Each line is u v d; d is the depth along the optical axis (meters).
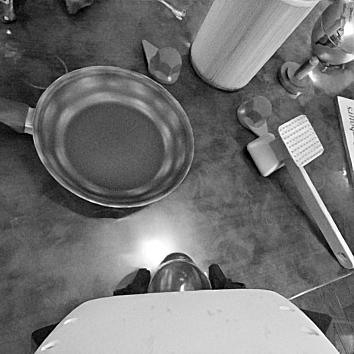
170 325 0.097
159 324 0.099
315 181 0.522
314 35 0.500
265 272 0.423
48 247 0.340
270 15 0.391
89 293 0.337
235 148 0.488
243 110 0.504
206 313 0.106
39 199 0.356
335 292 1.225
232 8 0.411
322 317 0.143
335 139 0.580
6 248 0.327
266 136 0.487
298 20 0.409
